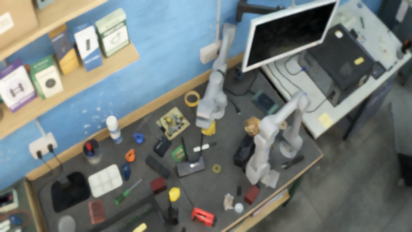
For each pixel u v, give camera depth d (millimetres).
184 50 1849
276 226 2440
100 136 1869
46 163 1673
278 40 1490
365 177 2631
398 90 3128
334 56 1978
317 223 2441
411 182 2470
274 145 1881
